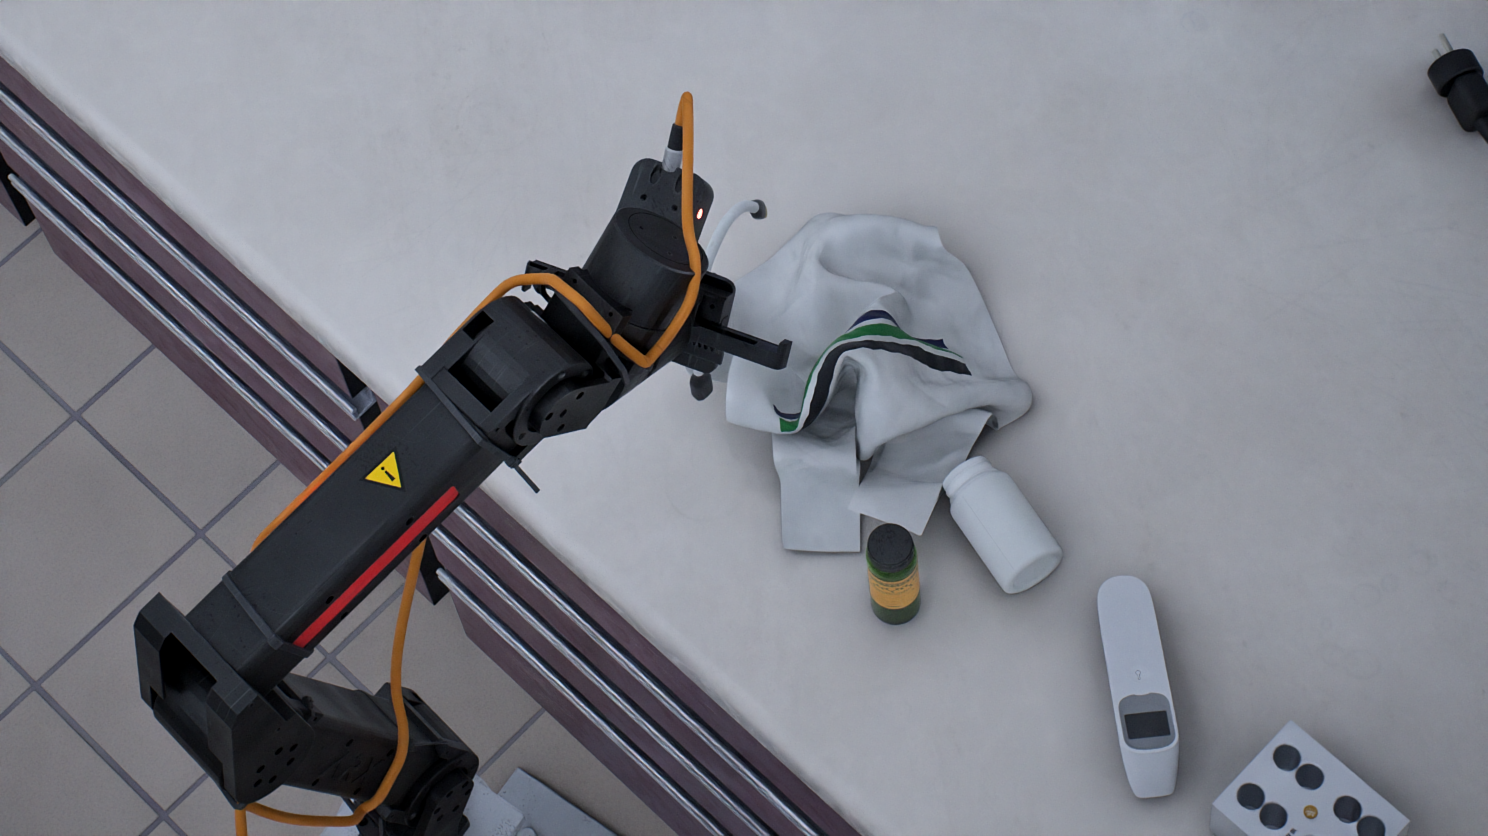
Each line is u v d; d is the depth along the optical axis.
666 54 2.589
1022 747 2.303
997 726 2.312
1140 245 2.479
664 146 2.551
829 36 2.586
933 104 2.550
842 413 2.427
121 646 3.363
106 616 3.380
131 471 3.455
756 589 2.373
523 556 2.682
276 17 2.633
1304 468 2.385
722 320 2.107
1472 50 2.535
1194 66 2.548
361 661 3.335
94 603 3.387
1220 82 2.539
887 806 2.291
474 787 2.315
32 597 3.396
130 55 2.627
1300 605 2.337
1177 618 2.339
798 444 2.378
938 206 2.508
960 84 2.556
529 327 1.954
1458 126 2.506
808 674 2.340
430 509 1.939
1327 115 2.519
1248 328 2.440
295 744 1.966
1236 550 2.359
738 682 2.342
